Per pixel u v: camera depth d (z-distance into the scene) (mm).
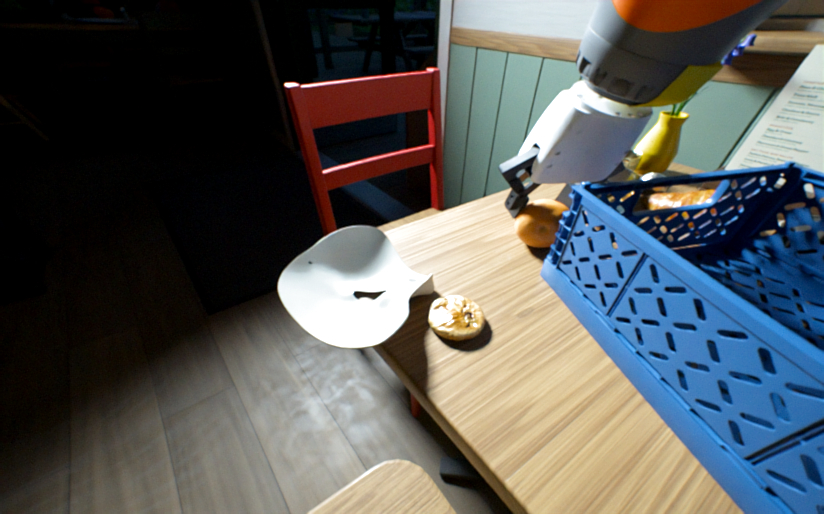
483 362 313
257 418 986
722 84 633
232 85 3123
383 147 2691
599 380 301
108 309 1306
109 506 827
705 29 238
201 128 2971
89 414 994
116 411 1000
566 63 820
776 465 206
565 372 307
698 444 249
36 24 2248
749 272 411
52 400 1027
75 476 876
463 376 301
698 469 248
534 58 874
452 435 275
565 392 291
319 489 852
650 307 267
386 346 325
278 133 2700
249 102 2946
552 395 289
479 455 252
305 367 1121
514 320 354
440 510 460
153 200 1966
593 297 328
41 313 1288
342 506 461
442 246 453
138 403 1018
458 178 1295
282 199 1993
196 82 2497
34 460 905
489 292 386
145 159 2420
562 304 373
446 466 872
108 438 943
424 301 373
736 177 368
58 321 1259
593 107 315
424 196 2062
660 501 232
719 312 218
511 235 477
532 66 887
